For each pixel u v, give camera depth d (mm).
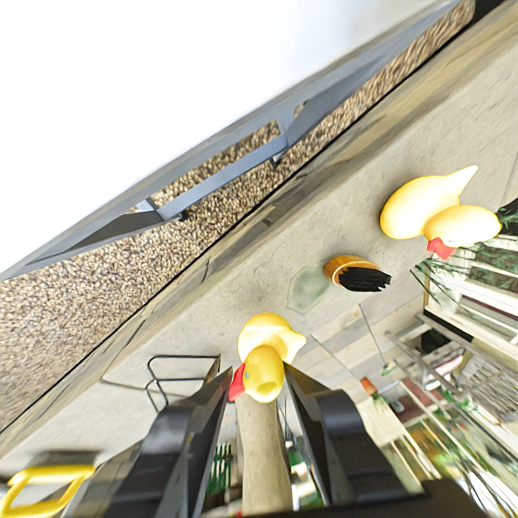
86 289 583
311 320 260
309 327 270
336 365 1862
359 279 168
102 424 287
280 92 82
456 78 153
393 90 493
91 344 727
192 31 65
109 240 195
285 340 142
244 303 203
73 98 66
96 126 72
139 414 298
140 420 313
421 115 144
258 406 509
